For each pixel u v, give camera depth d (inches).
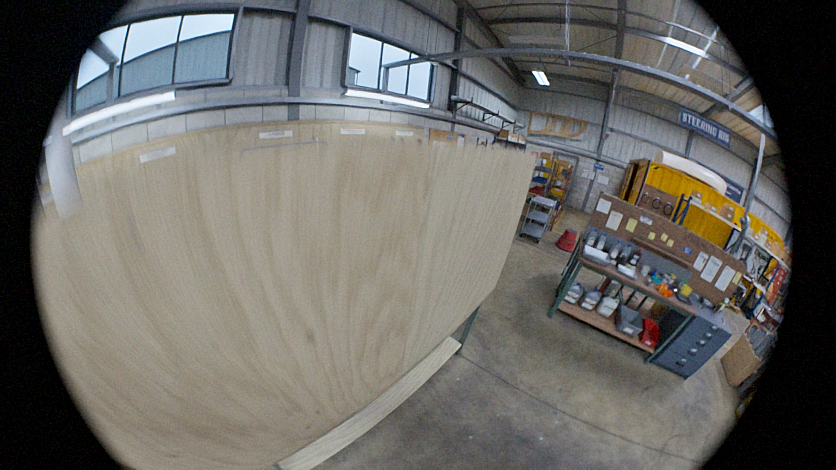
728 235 77.85
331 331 14.84
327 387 17.32
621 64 38.93
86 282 2.42
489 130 231.22
